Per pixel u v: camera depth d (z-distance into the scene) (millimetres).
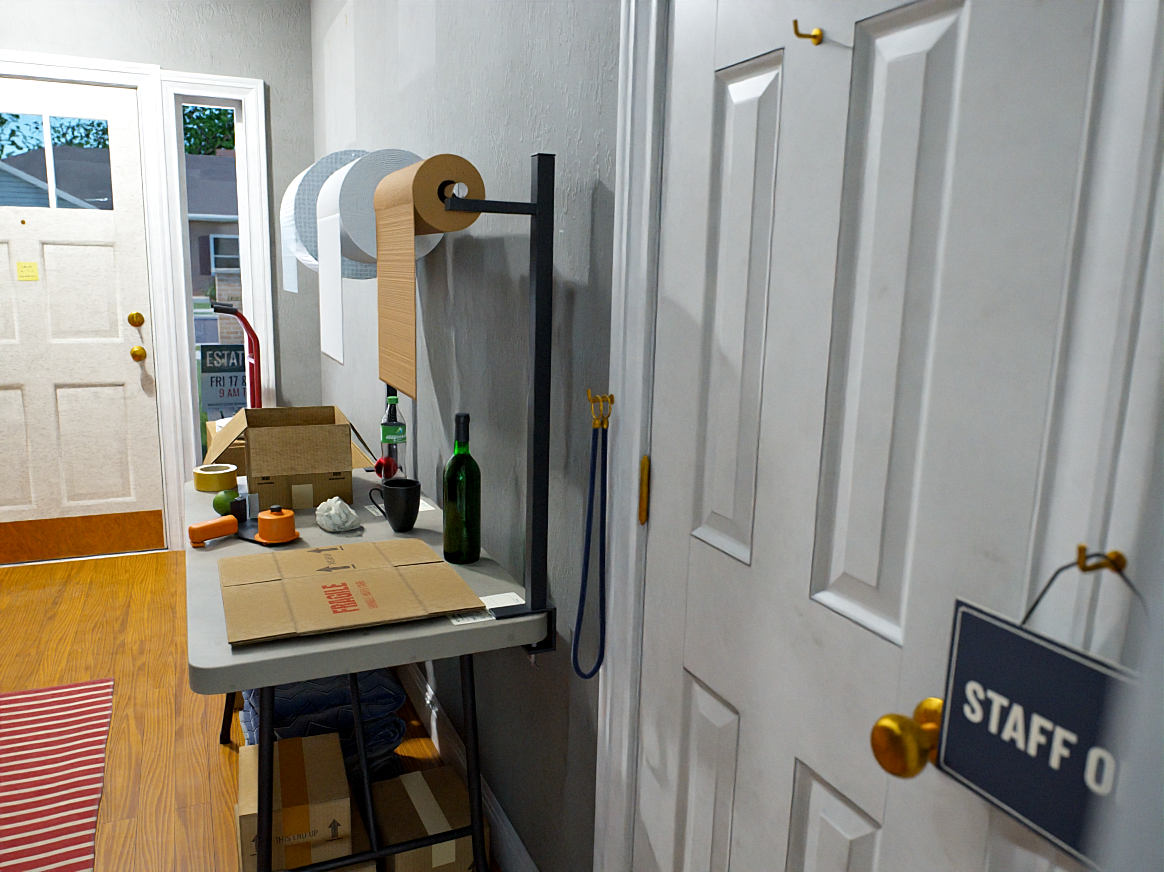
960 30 709
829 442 879
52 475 3741
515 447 1717
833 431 876
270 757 1456
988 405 697
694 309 1090
